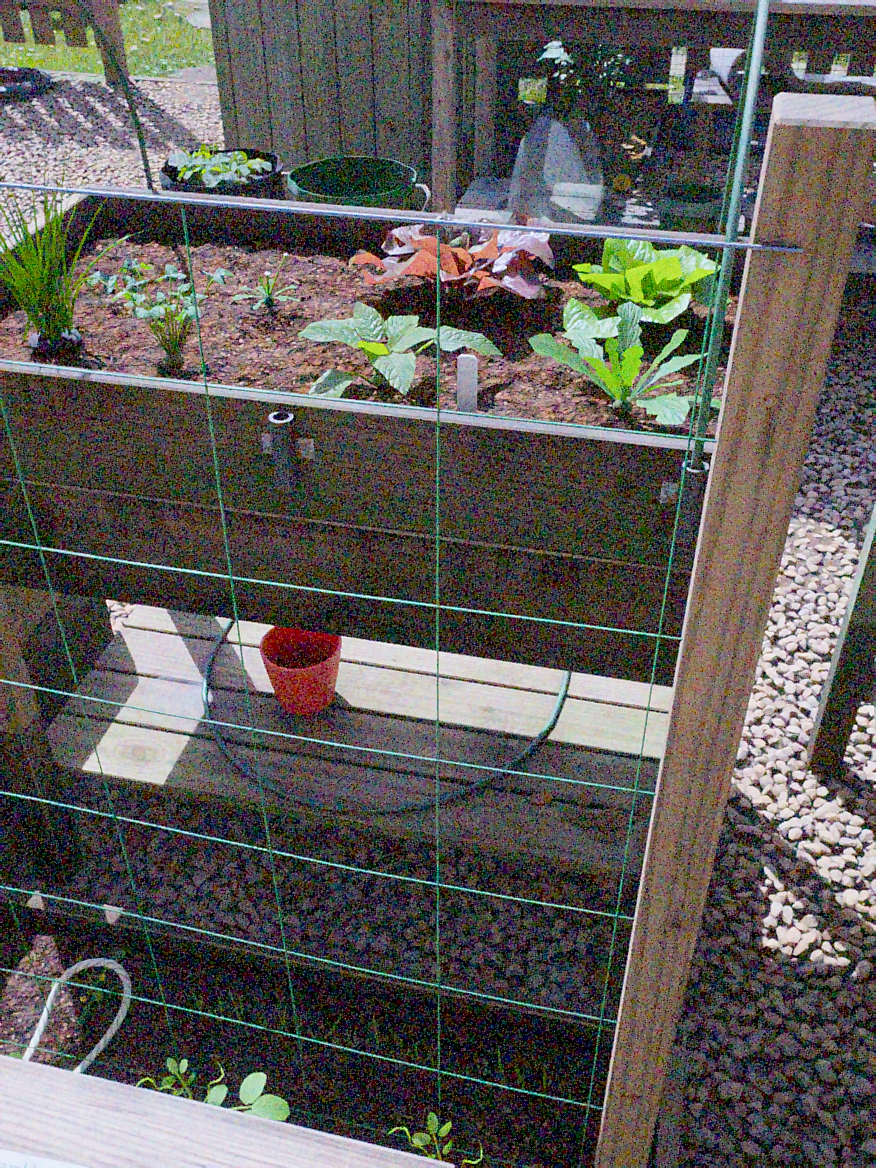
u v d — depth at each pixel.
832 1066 1.325
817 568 2.075
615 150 3.648
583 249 1.305
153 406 1.009
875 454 2.419
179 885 1.524
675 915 0.736
